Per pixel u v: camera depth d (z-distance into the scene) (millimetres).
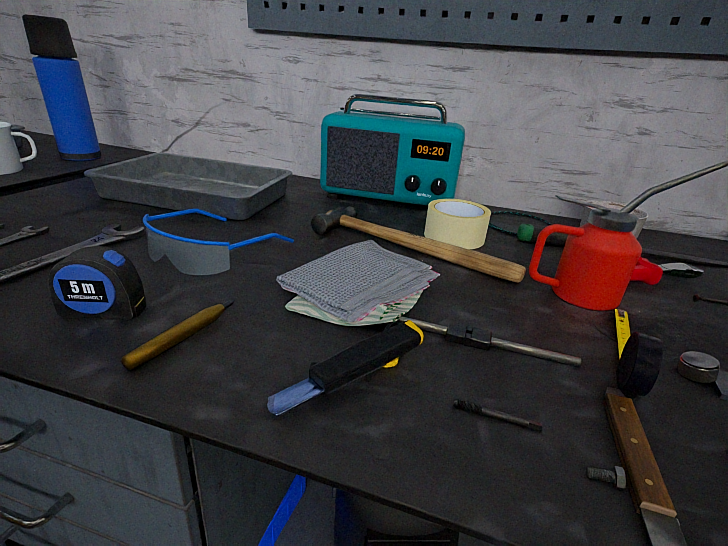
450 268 579
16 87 1105
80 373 352
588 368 404
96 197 731
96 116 1066
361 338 420
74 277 393
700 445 330
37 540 579
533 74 740
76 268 388
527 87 751
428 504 269
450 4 716
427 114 821
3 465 510
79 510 501
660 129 719
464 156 832
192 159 848
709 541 264
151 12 907
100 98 1040
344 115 751
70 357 368
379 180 768
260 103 917
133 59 967
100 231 607
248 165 826
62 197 719
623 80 706
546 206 825
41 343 382
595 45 680
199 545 467
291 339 411
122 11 927
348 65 828
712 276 614
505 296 518
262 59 875
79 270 389
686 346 449
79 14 962
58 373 350
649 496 273
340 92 854
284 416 324
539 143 782
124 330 407
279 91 893
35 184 830
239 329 420
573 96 736
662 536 256
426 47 773
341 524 736
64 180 882
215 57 905
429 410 340
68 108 878
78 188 766
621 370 384
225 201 664
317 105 880
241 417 321
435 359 399
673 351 439
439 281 542
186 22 893
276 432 310
